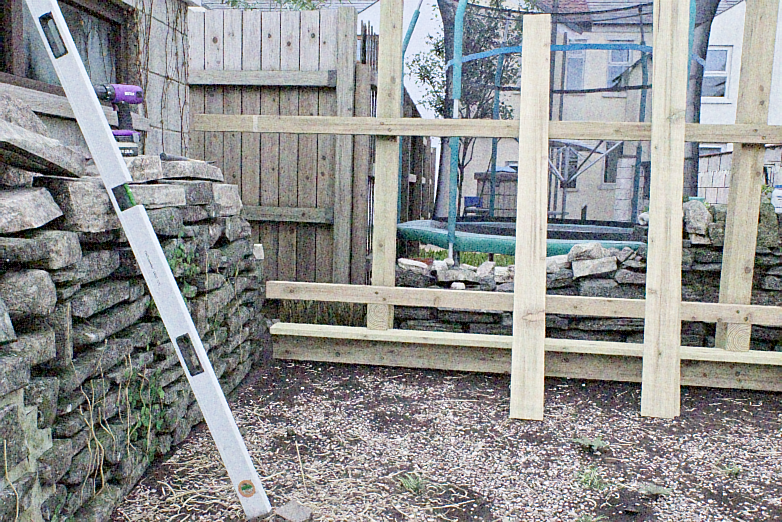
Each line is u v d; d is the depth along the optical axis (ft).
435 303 10.119
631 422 8.301
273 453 6.998
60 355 4.813
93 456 5.166
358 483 6.343
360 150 12.459
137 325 6.402
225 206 8.851
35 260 4.420
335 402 8.726
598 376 9.929
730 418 8.569
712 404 9.103
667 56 8.965
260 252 10.735
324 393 9.085
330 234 12.758
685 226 10.546
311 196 12.720
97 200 5.288
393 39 9.897
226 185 8.854
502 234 13.342
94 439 5.417
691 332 10.508
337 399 8.834
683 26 8.978
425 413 8.406
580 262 10.771
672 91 8.905
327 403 8.663
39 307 4.349
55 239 4.717
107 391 5.596
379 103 10.033
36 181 5.242
